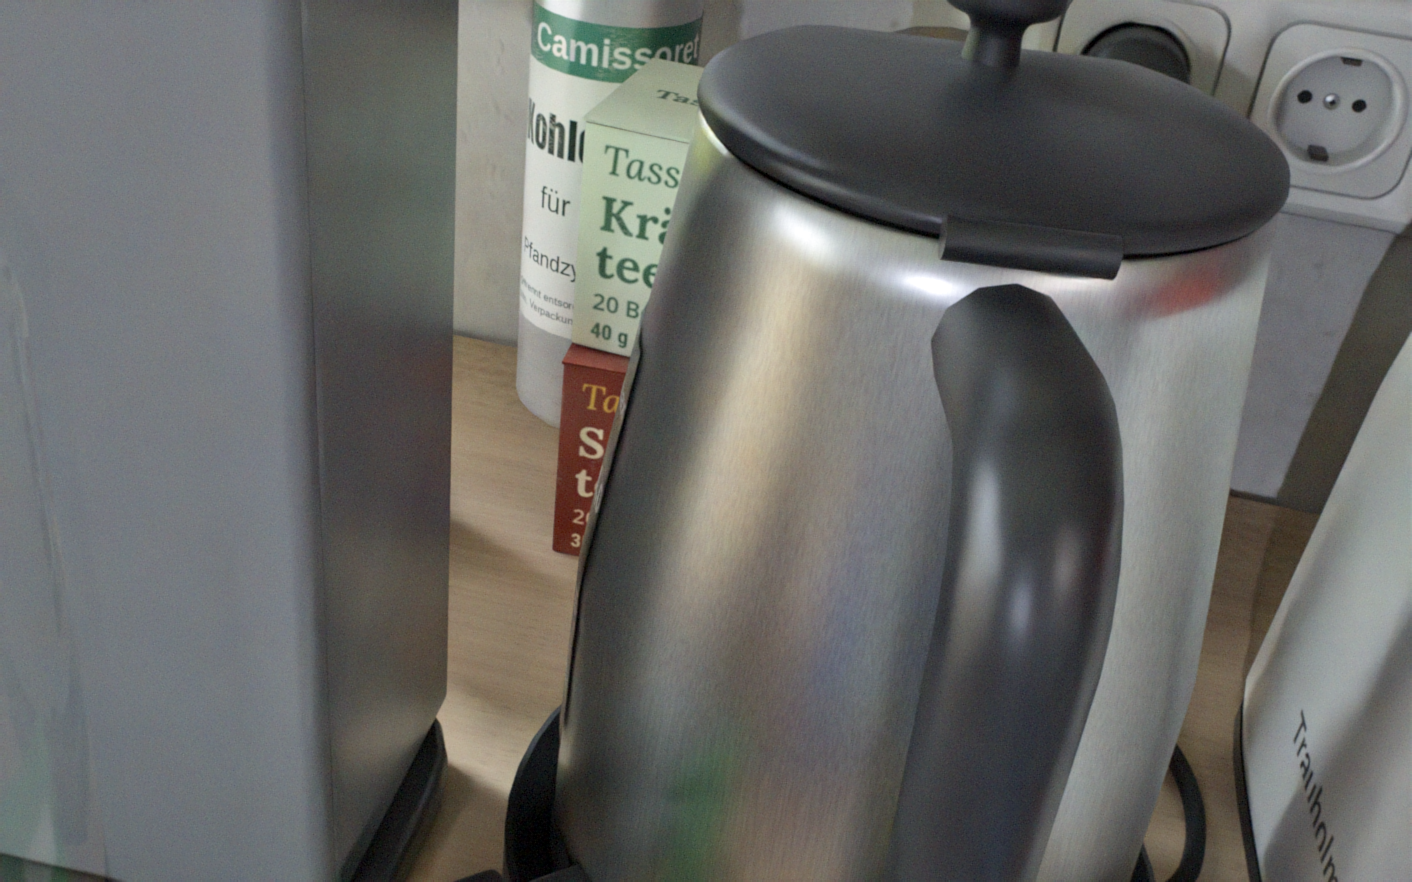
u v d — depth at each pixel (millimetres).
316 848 336
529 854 378
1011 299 234
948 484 258
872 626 271
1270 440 598
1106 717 288
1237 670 505
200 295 263
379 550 334
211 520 290
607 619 315
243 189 250
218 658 310
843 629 273
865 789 285
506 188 620
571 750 348
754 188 258
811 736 284
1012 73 283
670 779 308
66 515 297
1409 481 358
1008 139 254
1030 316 226
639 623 304
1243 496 614
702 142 275
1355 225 536
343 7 255
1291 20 502
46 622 314
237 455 280
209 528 291
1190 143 265
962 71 280
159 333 269
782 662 281
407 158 302
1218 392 269
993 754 207
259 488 283
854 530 265
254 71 238
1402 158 517
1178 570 284
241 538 291
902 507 261
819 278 253
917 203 240
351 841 356
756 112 263
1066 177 246
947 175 244
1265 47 509
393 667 363
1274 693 422
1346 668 371
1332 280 559
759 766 291
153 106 245
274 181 248
